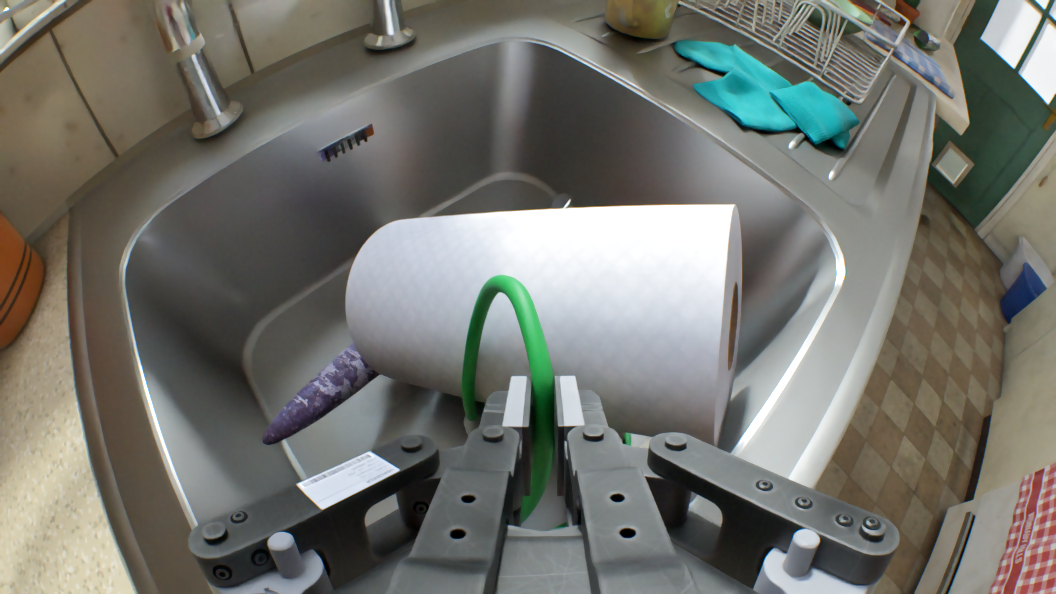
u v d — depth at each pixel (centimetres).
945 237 164.9
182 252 27.3
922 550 83.8
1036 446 63.9
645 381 17.4
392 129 36.3
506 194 48.6
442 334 22.9
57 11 13.2
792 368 20.5
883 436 106.8
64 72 17.2
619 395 18.4
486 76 39.6
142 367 18.1
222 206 28.4
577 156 43.2
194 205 26.4
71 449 14.1
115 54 20.4
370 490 7.6
